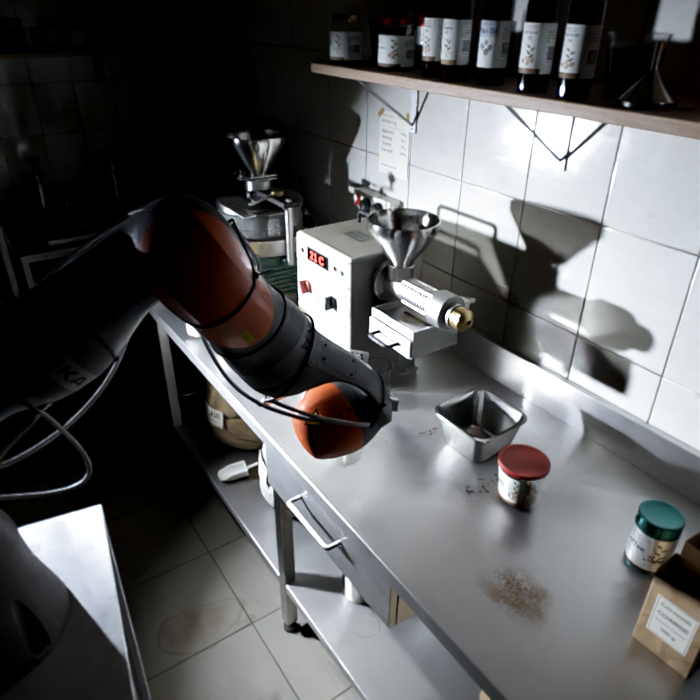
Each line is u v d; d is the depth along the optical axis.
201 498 2.326
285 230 1.847
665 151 1.084
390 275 1.398
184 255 0.702
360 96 1.763
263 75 2.193
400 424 1.417
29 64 3.099
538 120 1.286
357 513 1.170
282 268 1.860
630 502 1.203
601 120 0.911
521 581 1.036
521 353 1.511
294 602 1.699
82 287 0.745
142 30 3.081
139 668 1.358
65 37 3.139
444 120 1.512
